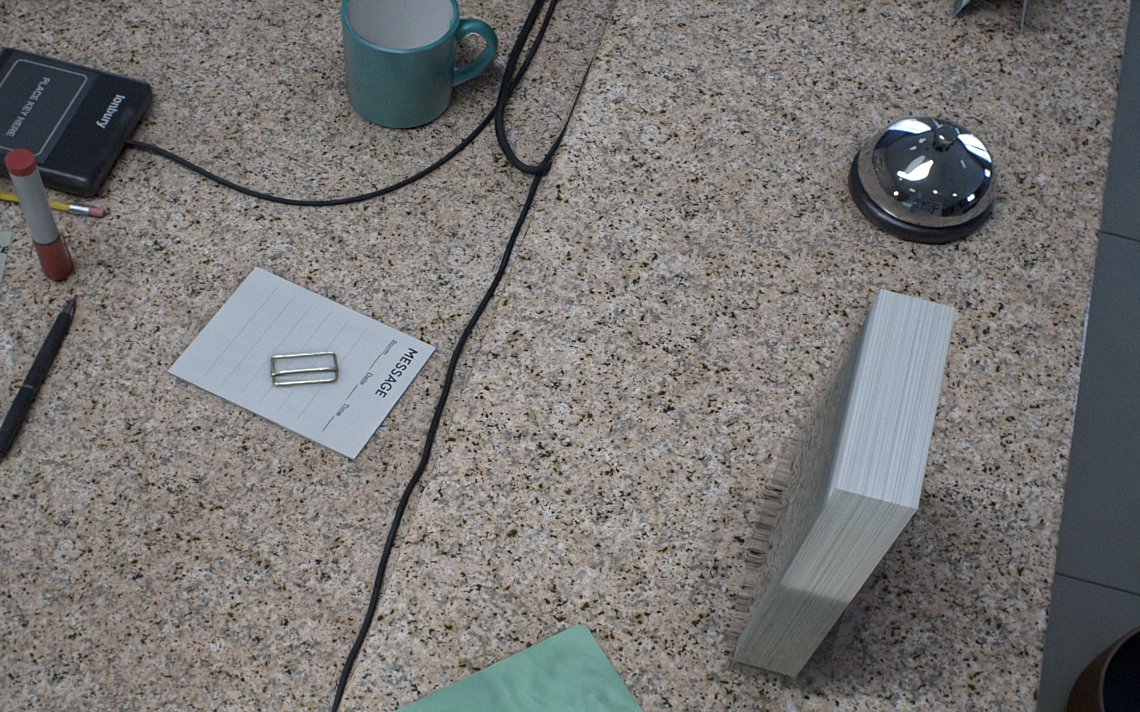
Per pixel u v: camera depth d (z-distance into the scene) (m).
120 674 0.949
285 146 1.176
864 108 0.994
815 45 1.020
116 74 1.171
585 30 1.266
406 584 0.794
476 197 1.166
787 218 0.941
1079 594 2.018
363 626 0.974
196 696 0.945
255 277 1.108
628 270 0.911
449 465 0.833
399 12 1.185
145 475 1.021
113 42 1.217
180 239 1.123
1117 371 2.211
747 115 0.983
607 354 0.879
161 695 0.944
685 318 0.896
